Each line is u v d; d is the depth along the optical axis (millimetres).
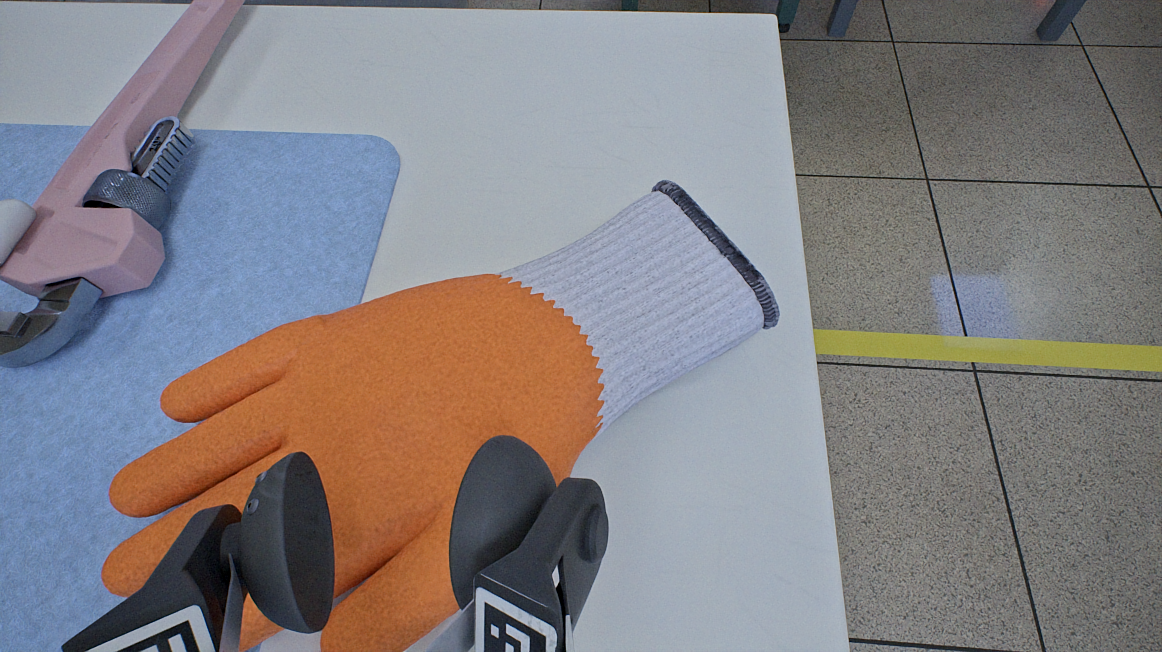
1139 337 1064
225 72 341
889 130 1316
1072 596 874
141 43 356
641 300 217
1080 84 1363
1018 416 1003
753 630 200
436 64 338
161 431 237
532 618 94
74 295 245
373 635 178
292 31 356
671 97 320
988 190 1229
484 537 117
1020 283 1123
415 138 312
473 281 229
